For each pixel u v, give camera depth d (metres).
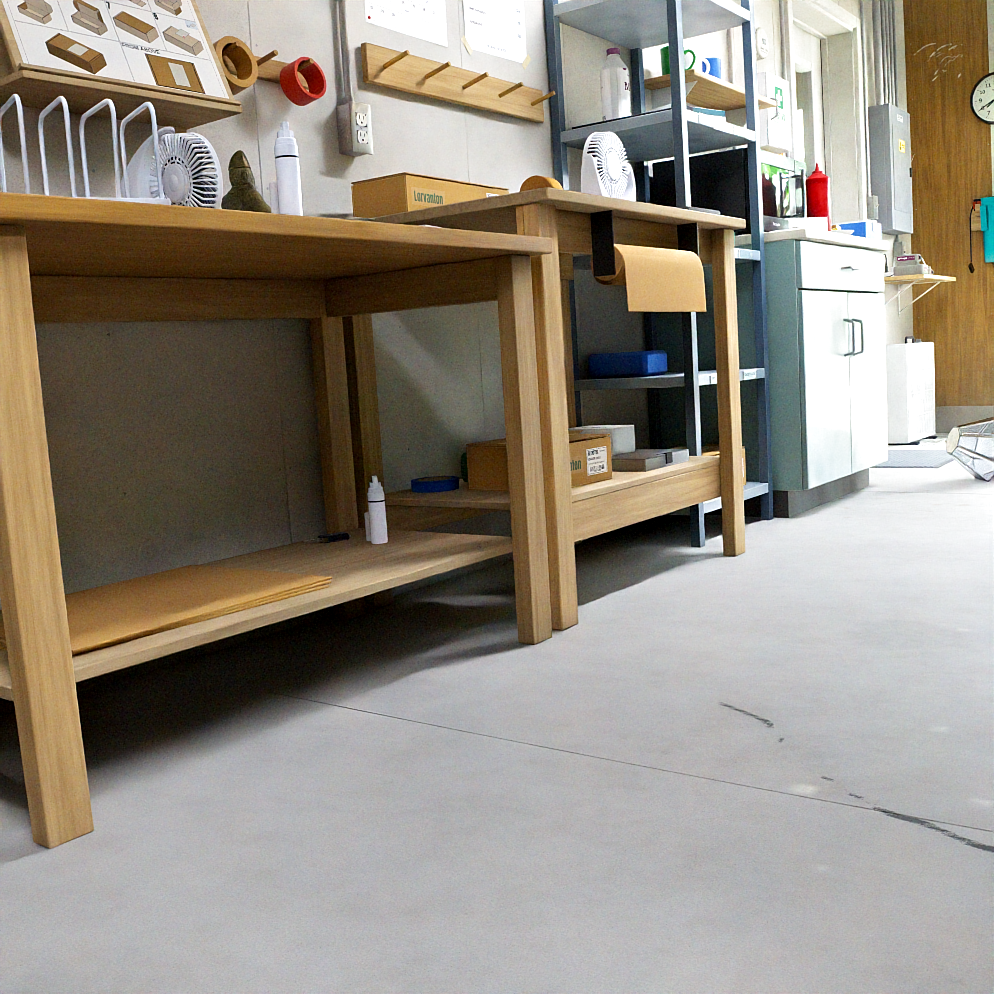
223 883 1.195
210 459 2.206
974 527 3.076
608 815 1.315
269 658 2.144
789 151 4.342
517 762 1.509
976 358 5.880
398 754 1.569
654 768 1.456
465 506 2.324
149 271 1.897
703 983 0.947
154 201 1.431
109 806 1.432
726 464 2.856
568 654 2.041
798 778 1.387
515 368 2.056
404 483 2.680
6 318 1.243
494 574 2.848
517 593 2.128
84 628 1.549
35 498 1.279
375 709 1.783
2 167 1.465
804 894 1.090
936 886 1.085
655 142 3.212
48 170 1.898
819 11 4.832
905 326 5.946
